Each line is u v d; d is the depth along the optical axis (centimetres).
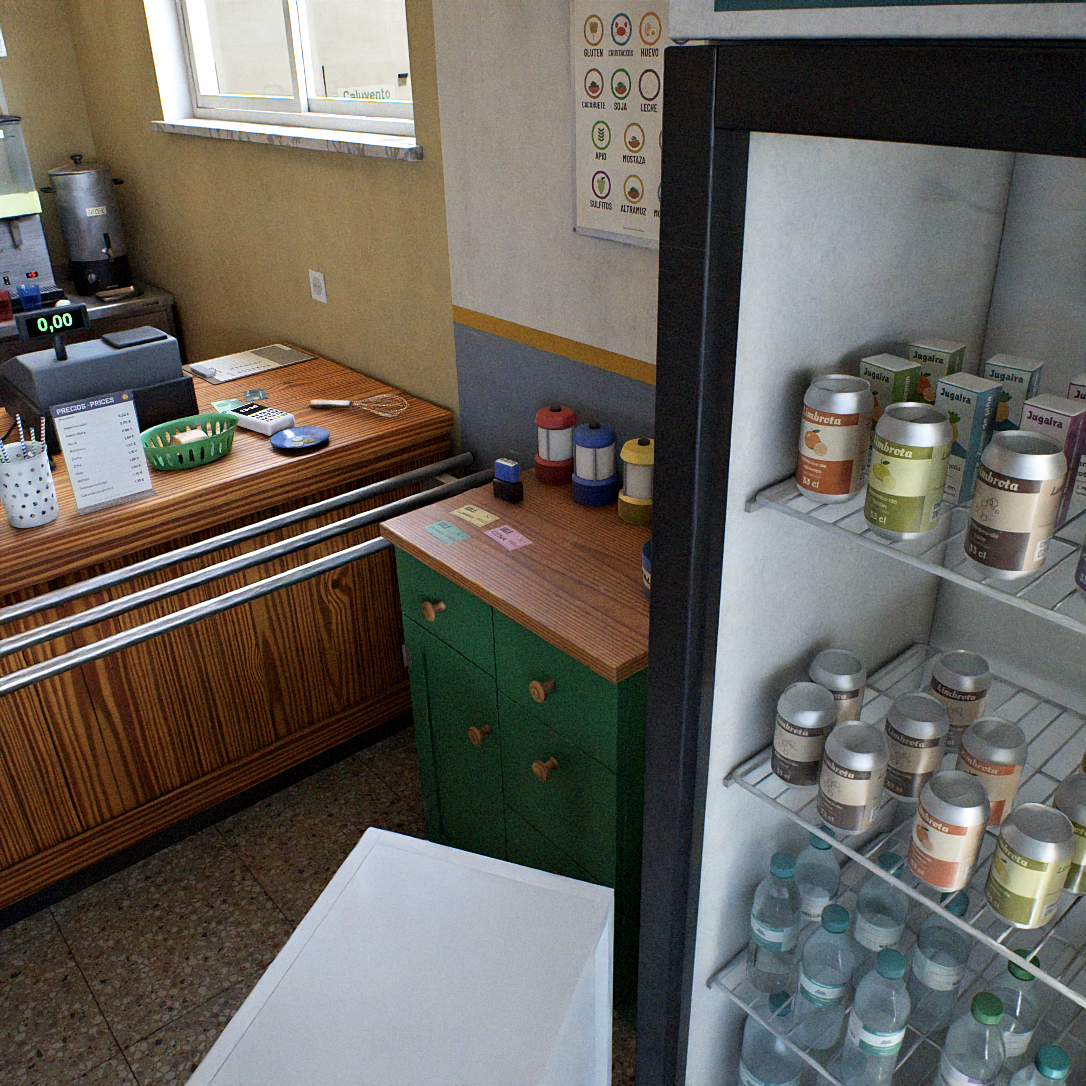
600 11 161.6
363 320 259.2
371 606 244.1
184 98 320.0
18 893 205.6
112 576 185.6
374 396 248.2
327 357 282.1
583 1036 125.6
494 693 174.6
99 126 368.4
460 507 189.0
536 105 182.9
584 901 120.3
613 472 189.1
